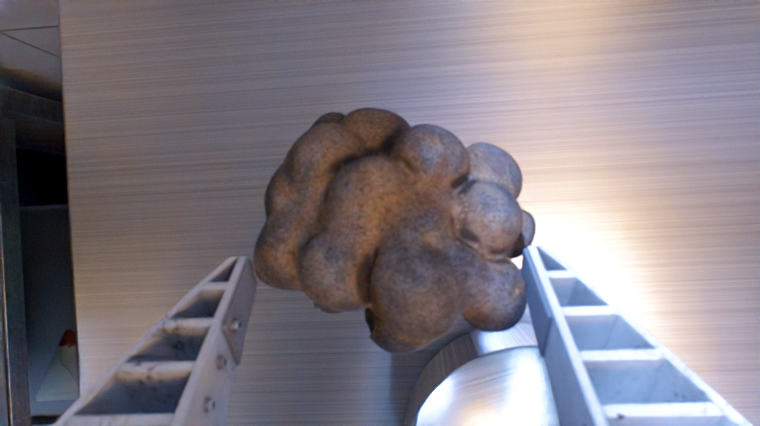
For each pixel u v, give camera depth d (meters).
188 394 0.104
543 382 0.296
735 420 0.092
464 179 0.139
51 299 0.781
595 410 0.095
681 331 0.290
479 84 0.298
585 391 0.099
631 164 0.291
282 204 0.139
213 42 0.311
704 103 0.288
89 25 0.318
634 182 0.291
